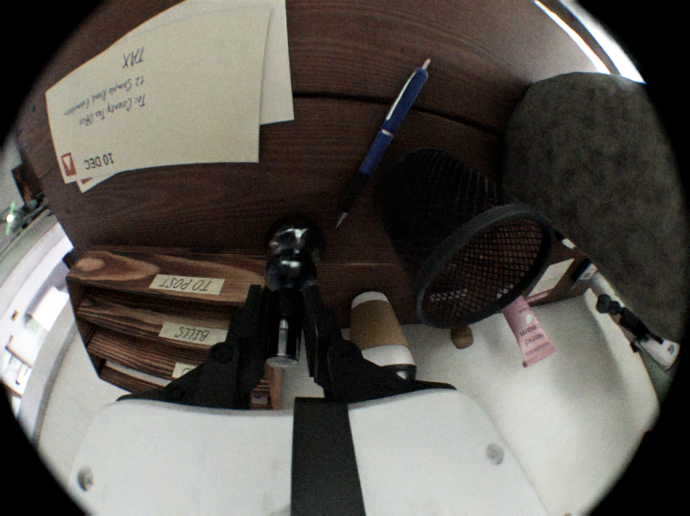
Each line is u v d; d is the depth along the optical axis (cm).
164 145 10.1
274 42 7.2
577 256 22.9
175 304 16.3
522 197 10.6
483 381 22.9
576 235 6.7
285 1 5.4
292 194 14.8
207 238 16.8
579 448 10.0
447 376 24.0
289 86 9.3
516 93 8.7
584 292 35.6
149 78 6.5
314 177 14.1
